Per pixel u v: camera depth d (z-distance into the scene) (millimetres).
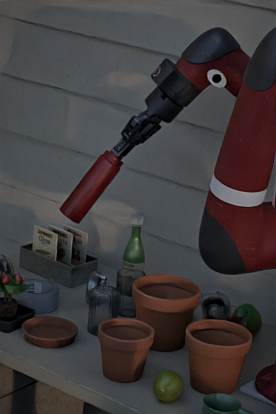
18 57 3134
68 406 3030
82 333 2646
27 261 2964
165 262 2967
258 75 2123
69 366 2484
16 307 2649
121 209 3018
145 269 3009
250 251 2285
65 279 2886
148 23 2854
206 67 2503
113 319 2480
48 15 3040
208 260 2312
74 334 2578
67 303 2798
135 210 2991
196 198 2872
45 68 3083
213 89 2778
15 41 3132
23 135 3175
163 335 2569
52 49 3059
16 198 3245
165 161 2903
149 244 2990
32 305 2717
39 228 2936
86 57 2995
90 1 2951
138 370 2433
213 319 2480
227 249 2275
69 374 2449
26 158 3191
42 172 3163
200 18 2762
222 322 2478
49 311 2738
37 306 2719
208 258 2308
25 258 2967
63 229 2974
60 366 2480
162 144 2900
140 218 2820
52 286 2771
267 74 2111
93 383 2420
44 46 3074
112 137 2992
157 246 2975
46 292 2733
